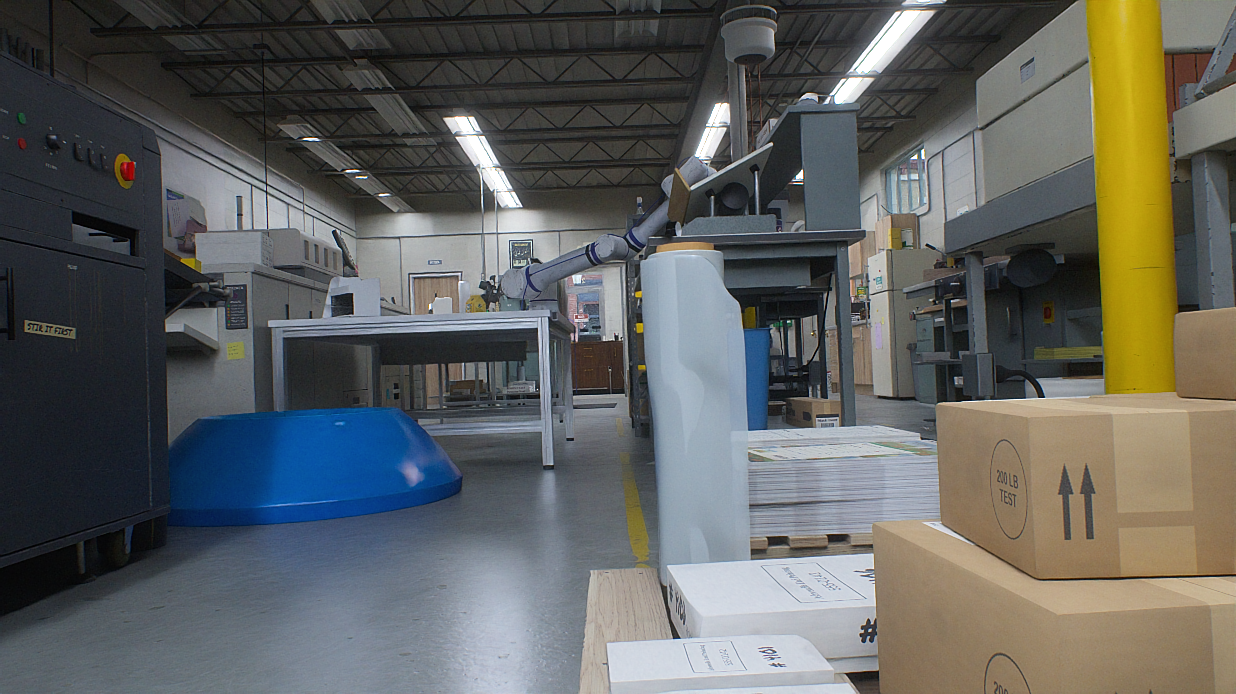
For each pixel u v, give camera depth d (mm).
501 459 4630
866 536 1571
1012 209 2303
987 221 2456
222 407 4011
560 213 13725
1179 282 4350
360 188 12334
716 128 9699
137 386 2209
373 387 5678
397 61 7883
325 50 7753
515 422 4070
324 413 3727
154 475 2274
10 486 1730
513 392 9939
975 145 8519
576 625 1567
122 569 2201
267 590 1920
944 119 9262
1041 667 536
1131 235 1490
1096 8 1531
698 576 1034
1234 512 583
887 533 785
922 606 714
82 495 1963
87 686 1345
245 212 9511
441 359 5746
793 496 1585
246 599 1848
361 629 1594
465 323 4083
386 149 11071
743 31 5221
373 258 13669
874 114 10330
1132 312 1490
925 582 705
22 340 1782
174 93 8023
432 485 3145
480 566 2078
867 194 12061
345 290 4233
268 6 6811
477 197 13714
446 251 13686
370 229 13680
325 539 2507
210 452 2948
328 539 2505
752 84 9044
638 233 4554
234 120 9316
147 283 2276
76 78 6481
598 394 15787
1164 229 1482
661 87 9028
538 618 1621
